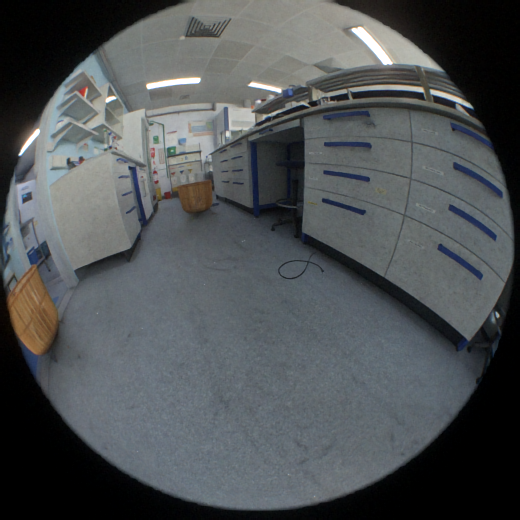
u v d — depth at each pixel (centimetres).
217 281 82.4
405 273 47.8
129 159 106.8
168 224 177.0
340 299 65.9
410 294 46.0
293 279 81.3
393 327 46.0
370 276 72.6
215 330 55.9
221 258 102.5
